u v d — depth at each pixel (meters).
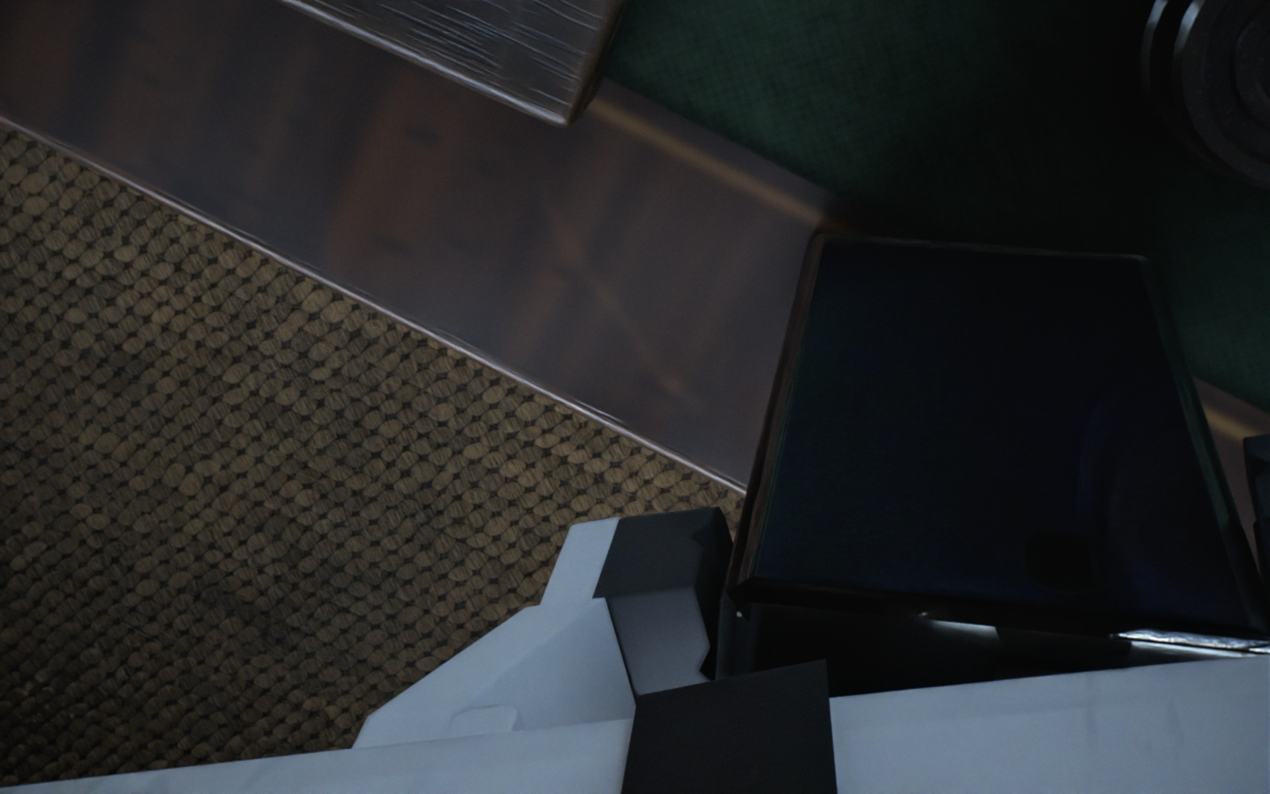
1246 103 0.212
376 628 1.122
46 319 1.081
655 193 0.244
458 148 0.246
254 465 1.095
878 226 0.241
